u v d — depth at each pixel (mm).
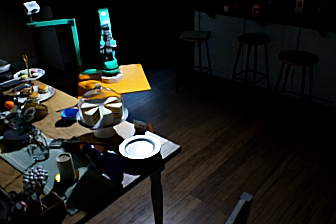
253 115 3499
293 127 3273
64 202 1483
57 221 1393
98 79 2788
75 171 1654
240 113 3546
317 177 2651
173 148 1792
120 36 5315
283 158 2873
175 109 3682
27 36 4826
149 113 3634
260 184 2613
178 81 3984
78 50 2627
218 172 2756
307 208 2382
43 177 1575
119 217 2391
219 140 3143
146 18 5610
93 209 1441
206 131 3283
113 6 5039
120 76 2726
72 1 4475
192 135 3235
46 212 1345
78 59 2661
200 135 3228
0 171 1692
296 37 3469
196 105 3738
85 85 2699
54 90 2475
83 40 4823
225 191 2565
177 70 4603
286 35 3531
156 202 1999
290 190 2542
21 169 1696
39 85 2563
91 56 5105
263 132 3223
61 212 1405
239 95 3894
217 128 3319
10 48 4696
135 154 1714
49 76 4629
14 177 1647
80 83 2736
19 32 4723
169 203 2485
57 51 4627
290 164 2801
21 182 1613
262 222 2294
